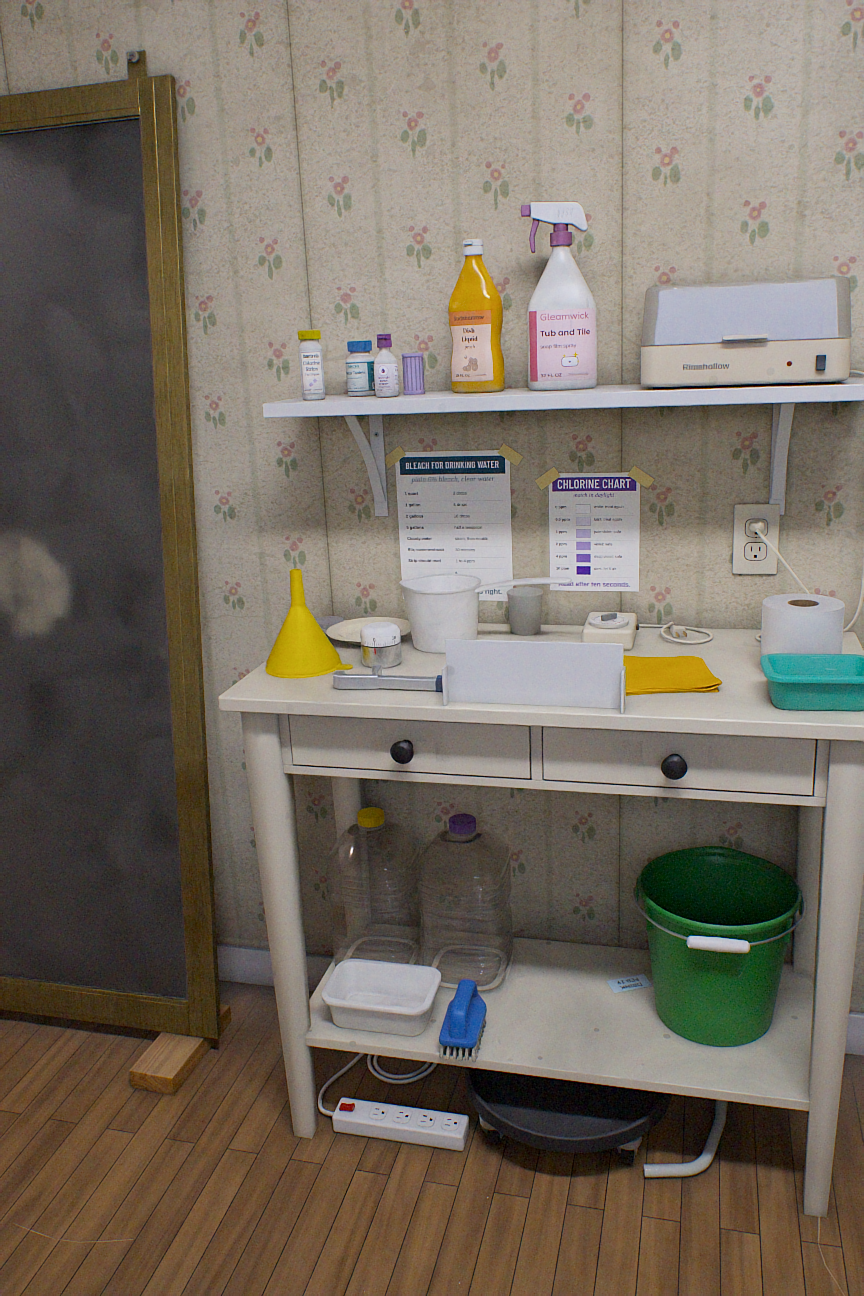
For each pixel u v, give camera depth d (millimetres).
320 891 2066
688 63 1493
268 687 1524
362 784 1923
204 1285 1466
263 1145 1722
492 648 1389
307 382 1605
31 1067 1938
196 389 1826
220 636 1957
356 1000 1762
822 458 1602
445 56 1571
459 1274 1465
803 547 1647
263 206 1705
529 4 1522
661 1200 1574
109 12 1677
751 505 1643
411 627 1675
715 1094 1520
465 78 1573
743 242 1543
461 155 1606
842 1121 1711
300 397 1726
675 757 1356
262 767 1534
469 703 1417
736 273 1557
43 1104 1840
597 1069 1573
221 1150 1715
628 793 1419
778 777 1357
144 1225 1572
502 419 1708
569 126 1556
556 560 1752
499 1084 1720
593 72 1527
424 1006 1646
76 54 1710
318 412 1575
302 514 1844
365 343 1635
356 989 1783
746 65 1476
